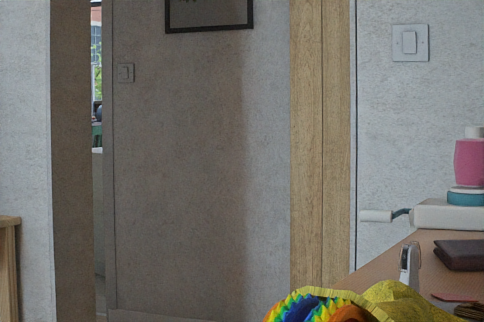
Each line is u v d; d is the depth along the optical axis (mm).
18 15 2351
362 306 353
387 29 1900
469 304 552
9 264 2356
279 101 3474
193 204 3677
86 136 2483
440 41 1849
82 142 2465
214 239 3644
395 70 1899
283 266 3514
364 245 1958
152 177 3758
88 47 2478
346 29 3266
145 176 3773
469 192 990
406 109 1894
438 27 1849
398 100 1901
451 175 1859
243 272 3595
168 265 3752
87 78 2479
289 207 3485
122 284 3865
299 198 3398
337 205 3330
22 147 2372
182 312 3738
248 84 3529
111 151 3835
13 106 2378
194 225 3682
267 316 350
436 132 1868
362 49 1929
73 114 2419
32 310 2398
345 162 3305
